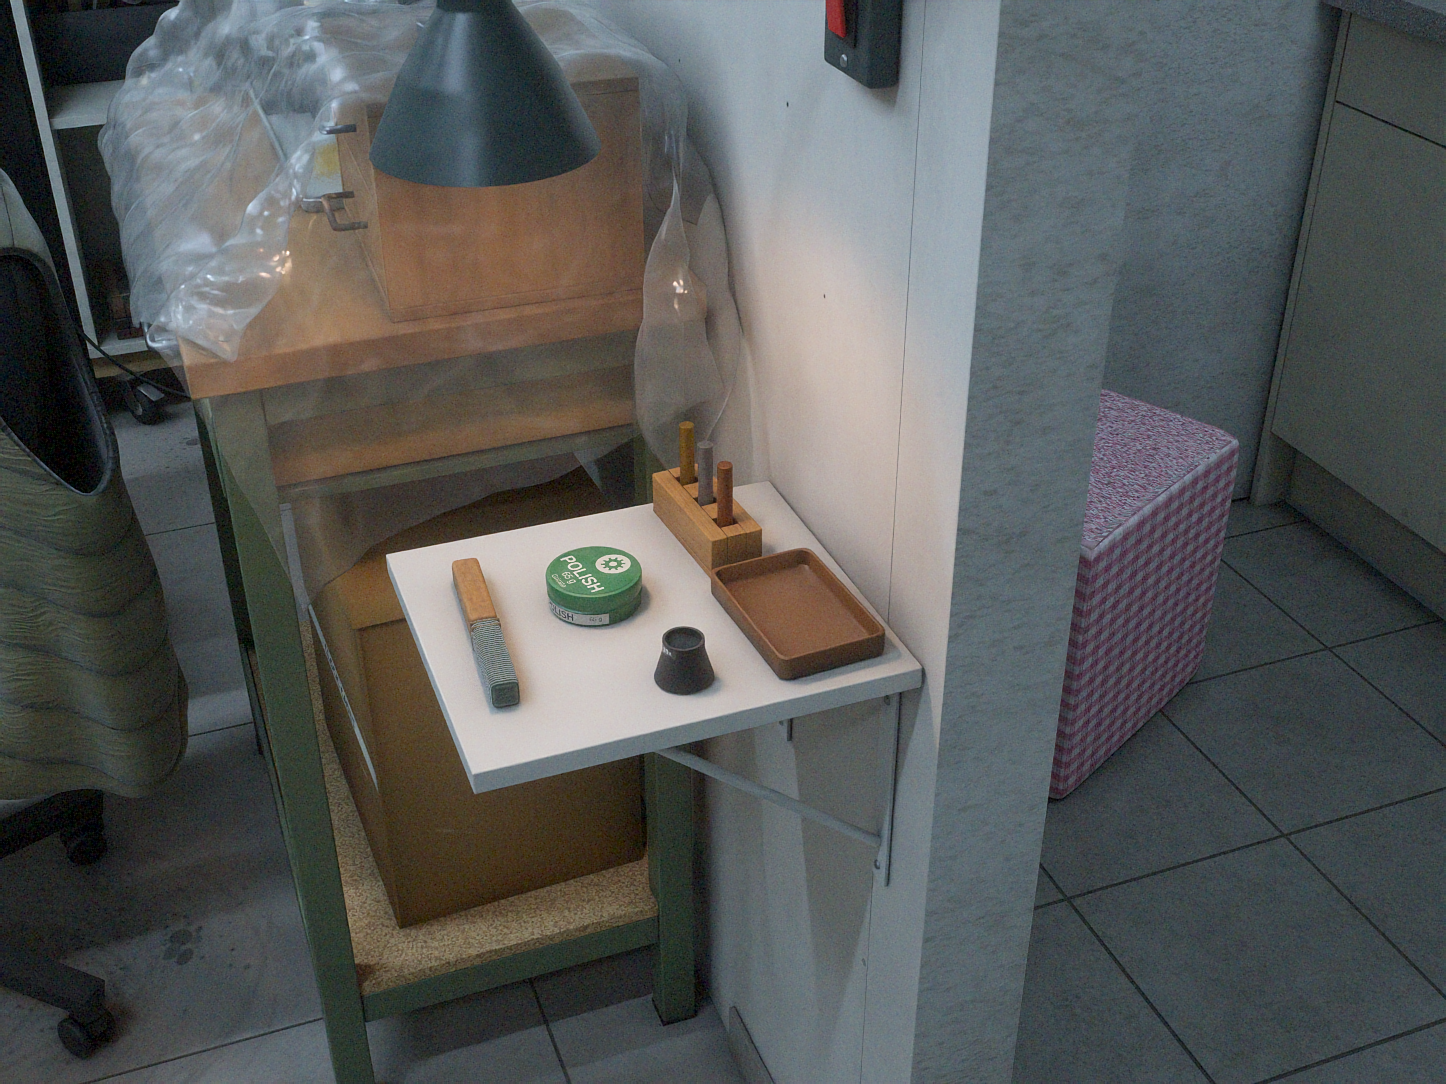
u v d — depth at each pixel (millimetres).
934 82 1003
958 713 1178
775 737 1535
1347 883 2116
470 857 1786
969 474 1073
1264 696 2452
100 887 2121
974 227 990
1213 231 2623
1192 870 2138
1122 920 2062
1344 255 2584
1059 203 994
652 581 1276
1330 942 2029
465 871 1793
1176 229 2595
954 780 1211
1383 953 2013
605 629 1222
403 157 1008
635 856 1882
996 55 929
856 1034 1480
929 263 1055
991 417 1056
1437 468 2482
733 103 1326
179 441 3149
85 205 3337
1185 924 2056
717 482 1263
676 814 1762
